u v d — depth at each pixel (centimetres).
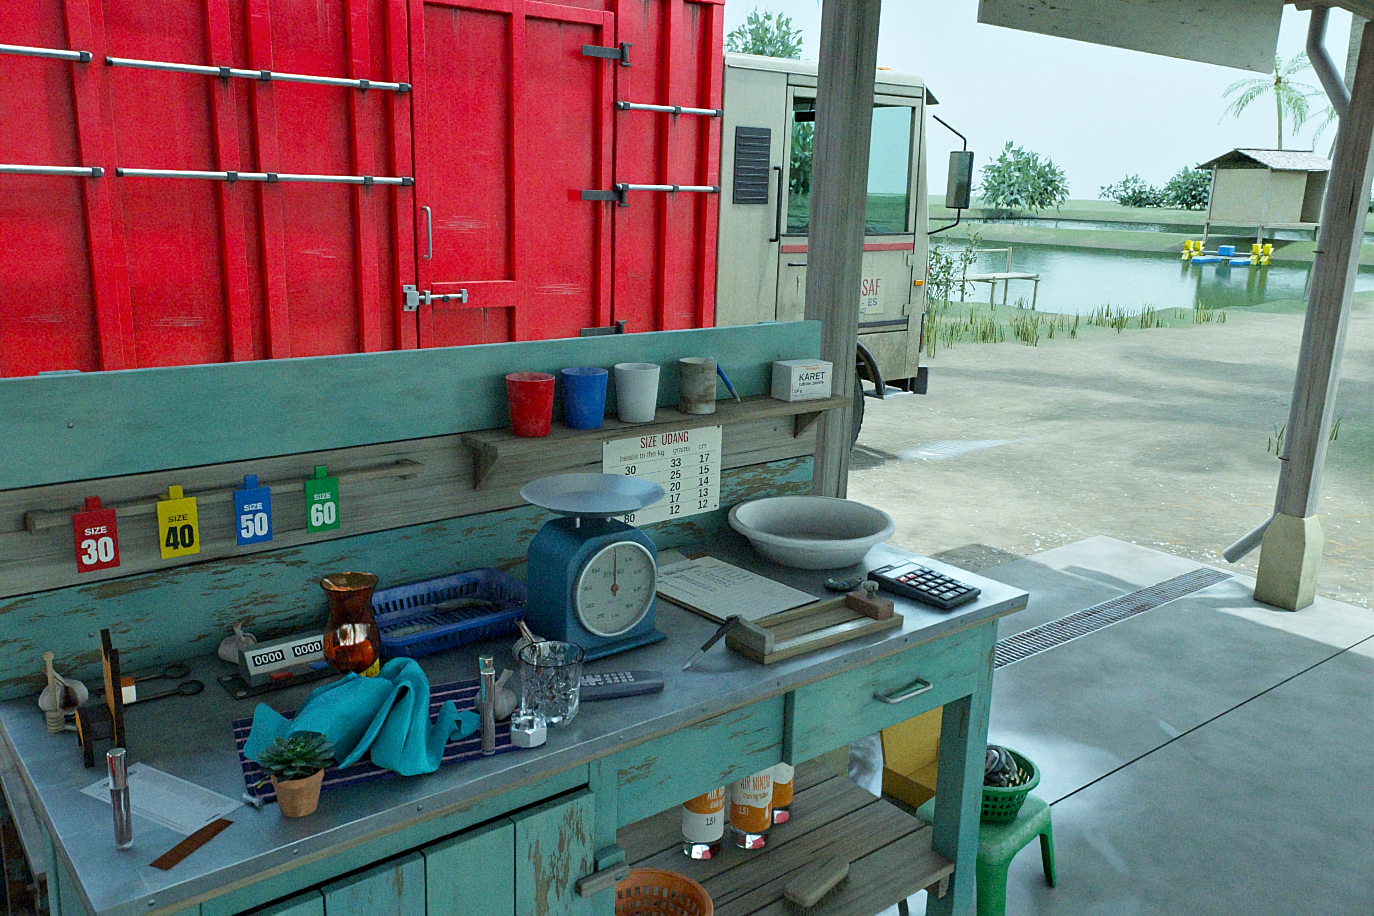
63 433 158.9
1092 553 505.0
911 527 534.5
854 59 241.8
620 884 200.2
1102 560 496.0
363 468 187.8
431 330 438.8
